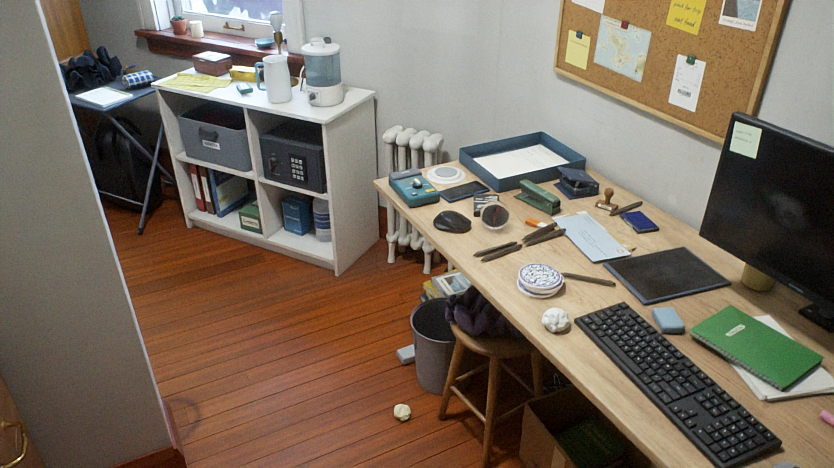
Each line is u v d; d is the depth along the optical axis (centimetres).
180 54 320.1
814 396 124.0
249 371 237.0
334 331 255.7
